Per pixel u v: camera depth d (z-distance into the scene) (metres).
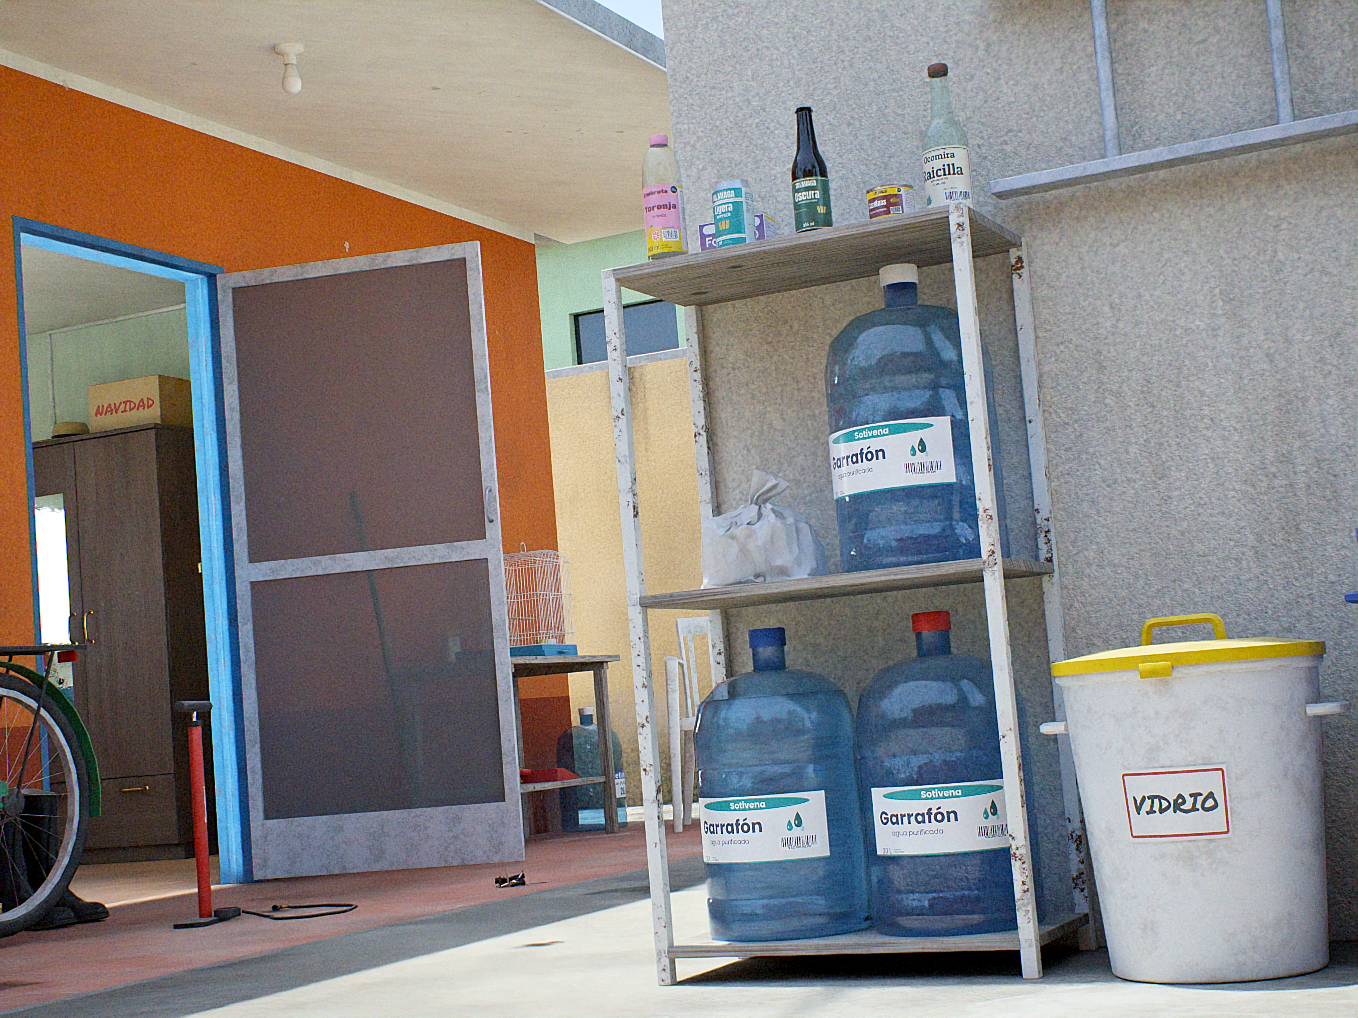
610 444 10.553
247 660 6.848
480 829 6.636
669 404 10.417
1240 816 2.855
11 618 5.964
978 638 3.460
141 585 8.956
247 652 6.850
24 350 6.137
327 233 7.606
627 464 3.390
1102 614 3.370
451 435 6.771
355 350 6.864
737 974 3.382
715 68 3.729
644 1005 3.106
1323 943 2.919
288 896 6.053
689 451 10.354
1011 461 3.450
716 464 3.688
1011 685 3.098
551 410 10.715
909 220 3.196
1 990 4.110
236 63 6.499
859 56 3.607
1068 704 3.023
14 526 6.017
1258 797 2.857
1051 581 3.382
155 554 8.931
